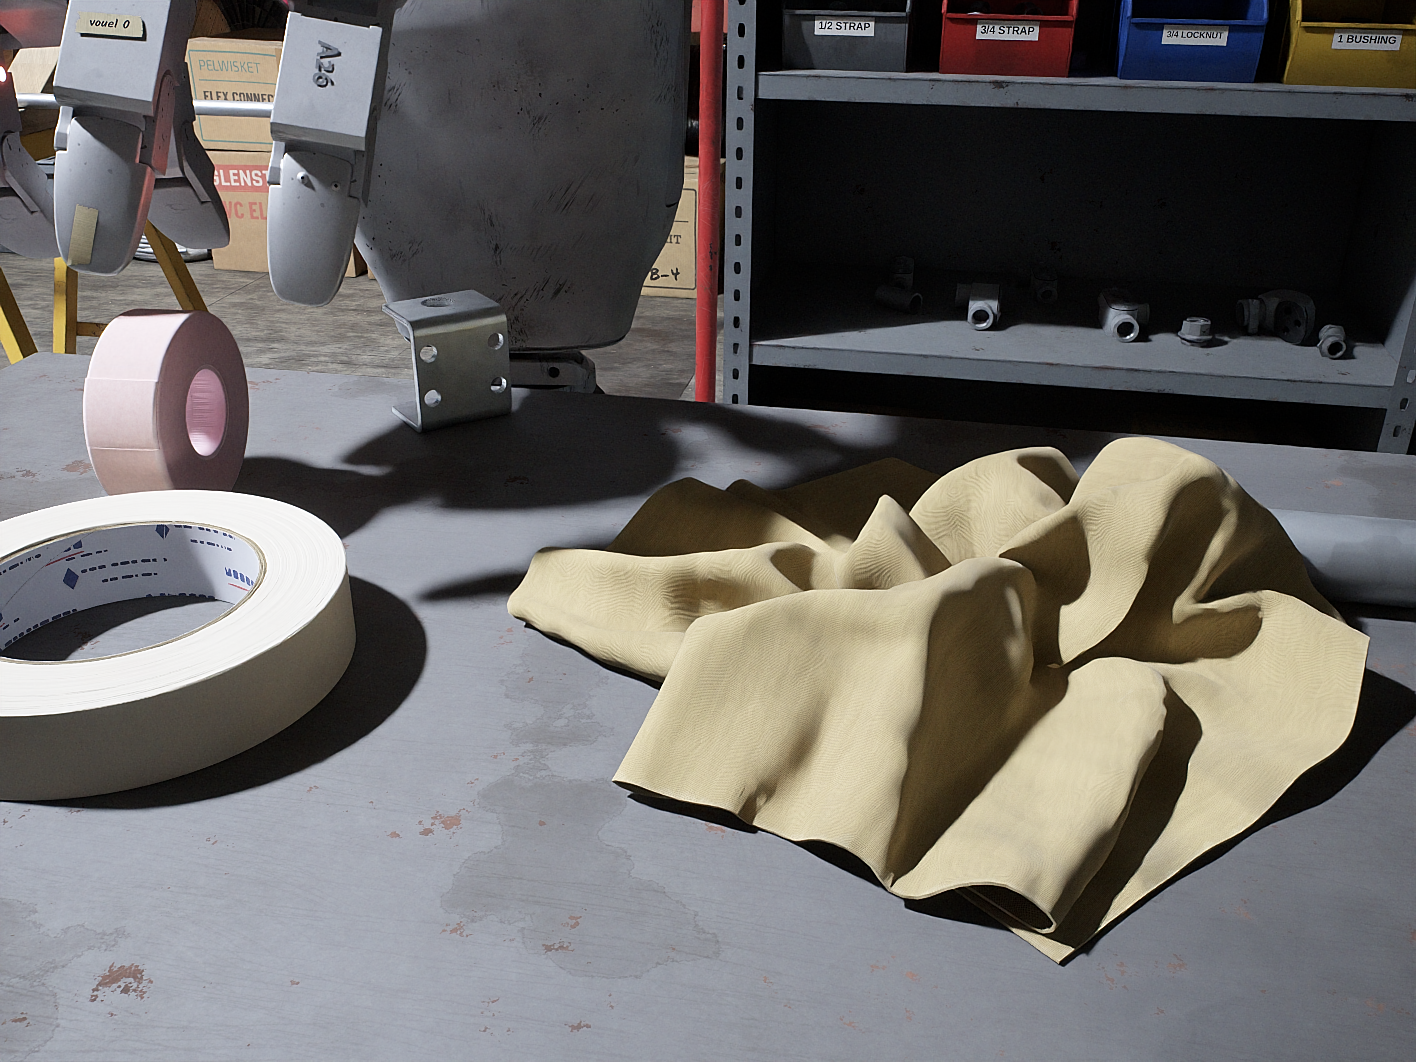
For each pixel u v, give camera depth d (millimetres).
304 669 343
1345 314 1978
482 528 448
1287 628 362
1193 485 362
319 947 272
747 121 1707
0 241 456
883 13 1644
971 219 2151
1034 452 442
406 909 282
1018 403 2270
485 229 706
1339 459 507
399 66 666
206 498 409
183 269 2394
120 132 362
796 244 2224
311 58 367
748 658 327
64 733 307
